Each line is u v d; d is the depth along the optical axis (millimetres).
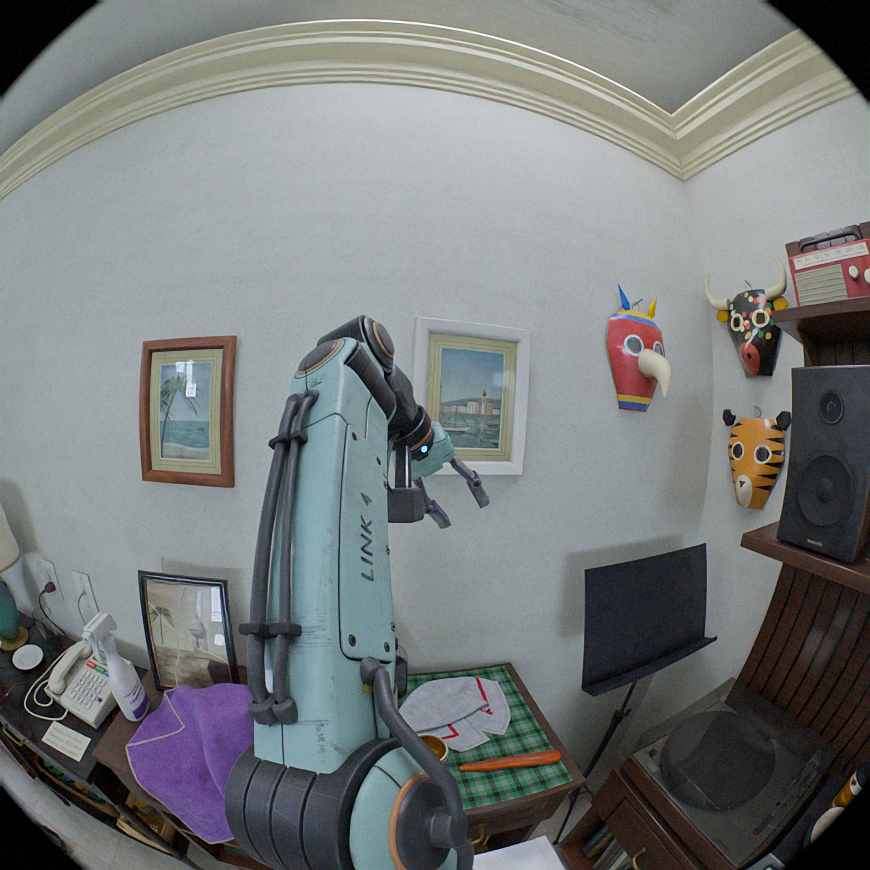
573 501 709
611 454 719
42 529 471
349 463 146
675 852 161
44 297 425
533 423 676
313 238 568
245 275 551
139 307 507
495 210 627
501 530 683
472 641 696
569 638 747
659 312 722
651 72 437
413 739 75
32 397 445
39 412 456
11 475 432
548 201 646
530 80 538
